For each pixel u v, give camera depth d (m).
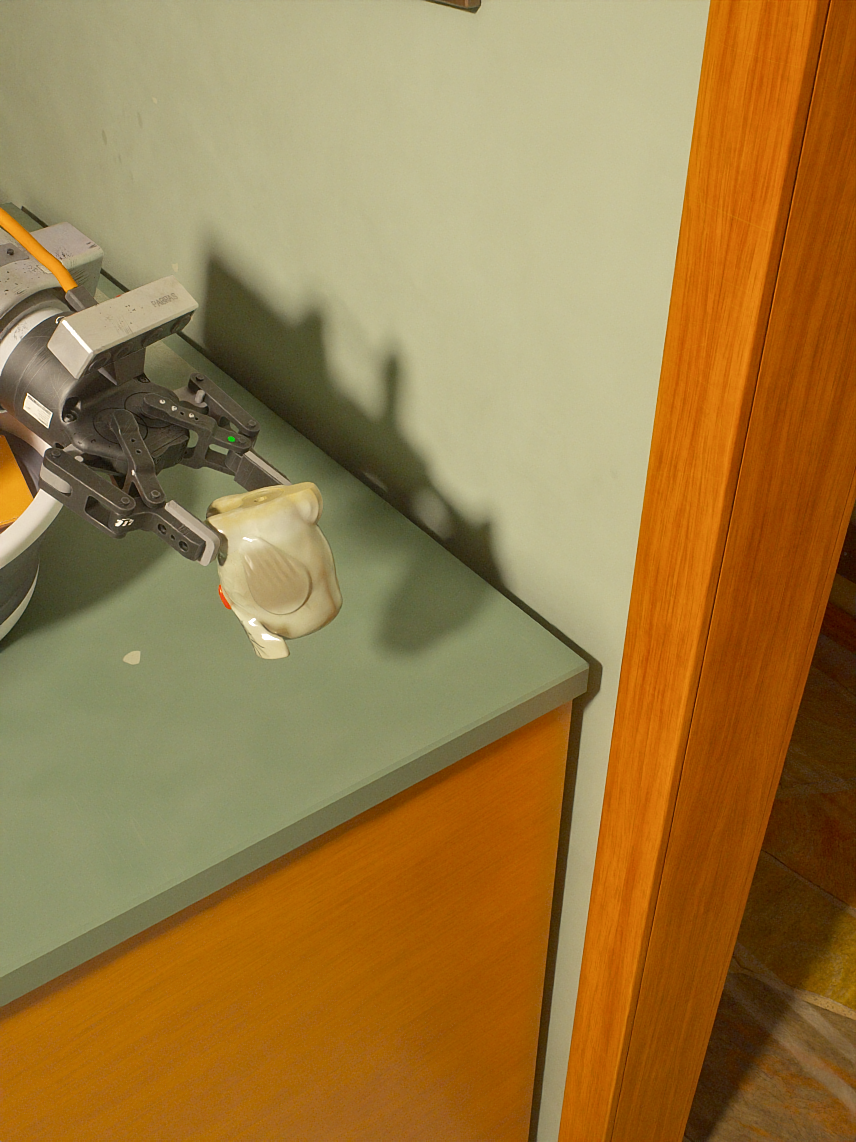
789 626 0.787
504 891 0.937
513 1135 1.227
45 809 0.703
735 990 1.636
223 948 0.743
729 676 0.770
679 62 0.581
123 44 1.159
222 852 0.675
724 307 0.598
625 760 0.834
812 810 1.911
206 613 0.860
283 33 0.893
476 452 0.877
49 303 0.665
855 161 0.568
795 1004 1.618
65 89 1.349
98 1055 0.720
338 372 1.023
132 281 1.395
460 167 0.765
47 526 0.774
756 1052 1.559
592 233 0.681
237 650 0.825
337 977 0.846
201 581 0.893
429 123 0.776
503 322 0.788
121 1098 0.758
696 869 0.906
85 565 0.912
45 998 0.663
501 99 0.706
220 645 0.830
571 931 1.036
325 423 1.083
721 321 0.603
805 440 0.674
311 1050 0.877
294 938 0.787
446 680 0.798
